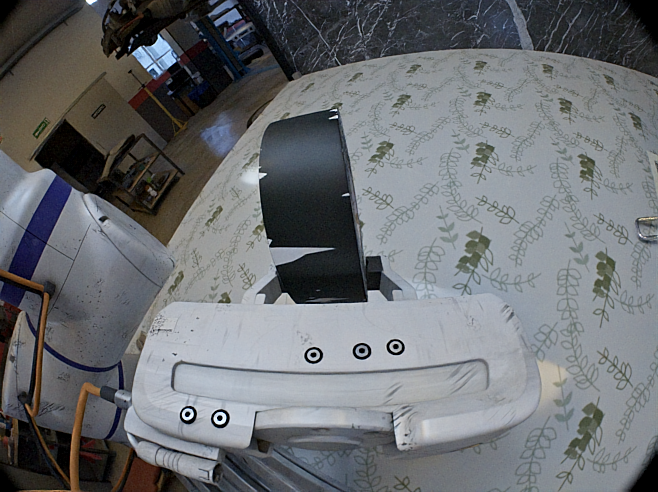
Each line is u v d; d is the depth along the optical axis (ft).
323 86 2.726
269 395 0.313
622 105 0.918
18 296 0.436
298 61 3.064
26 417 0.429
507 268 0.974
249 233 1.841
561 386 0.632
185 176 9.895
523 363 0.274
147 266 0.799
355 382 0.321
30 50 5.455
